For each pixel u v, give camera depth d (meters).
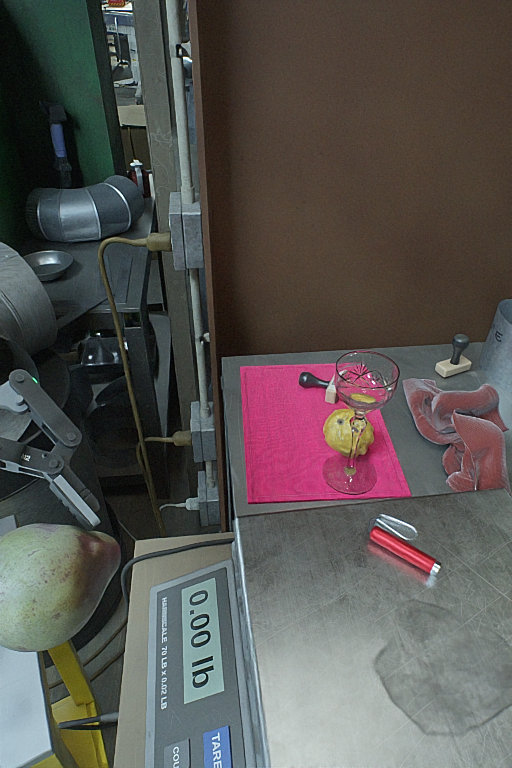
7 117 1.540
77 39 1.501
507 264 1.041
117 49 8.820
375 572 0.472
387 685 0.398
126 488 1.810
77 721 0.549
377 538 0.487
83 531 0.318
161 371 2.192
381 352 0.968
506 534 0.504
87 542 0.311
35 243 1.608
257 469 0.734
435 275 1.039
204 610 0.481
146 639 0.514
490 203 0.957
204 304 2.018
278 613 0.442
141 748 0.444
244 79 0.793
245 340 1.090
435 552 0.488
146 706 0.468
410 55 0.797
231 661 0.438
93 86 1.575
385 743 0.369
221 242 0.950
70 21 1.474
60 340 2.166
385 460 0.749
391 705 0.388
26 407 0.322
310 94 0.815
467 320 1.117
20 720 0.587
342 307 1.064
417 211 0.952
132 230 1.693
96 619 1.387
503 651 0.419
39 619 0.276
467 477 0.699
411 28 0.776
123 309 1.306
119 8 7.339
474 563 0.480
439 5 0.762
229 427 0.808
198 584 0.503
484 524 0.513
